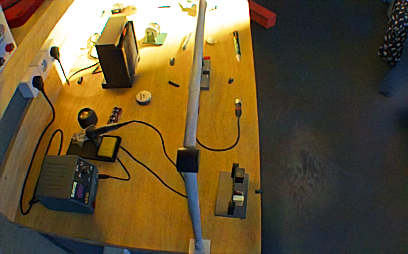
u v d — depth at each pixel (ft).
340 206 5.502
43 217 2.427
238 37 3.815
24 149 2.647
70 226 2.392
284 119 6.818
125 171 2.728
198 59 1.310
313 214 5.445
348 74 7.765
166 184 2.637
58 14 2.153
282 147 6.373
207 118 3.073
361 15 9.934
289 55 8.179
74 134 2.771
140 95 3.202
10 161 2.387
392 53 7.775
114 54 2.923
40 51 2.776
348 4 10.406
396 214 5.256
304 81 7.555
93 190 2.493
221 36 3.893
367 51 8.482
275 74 7.700
